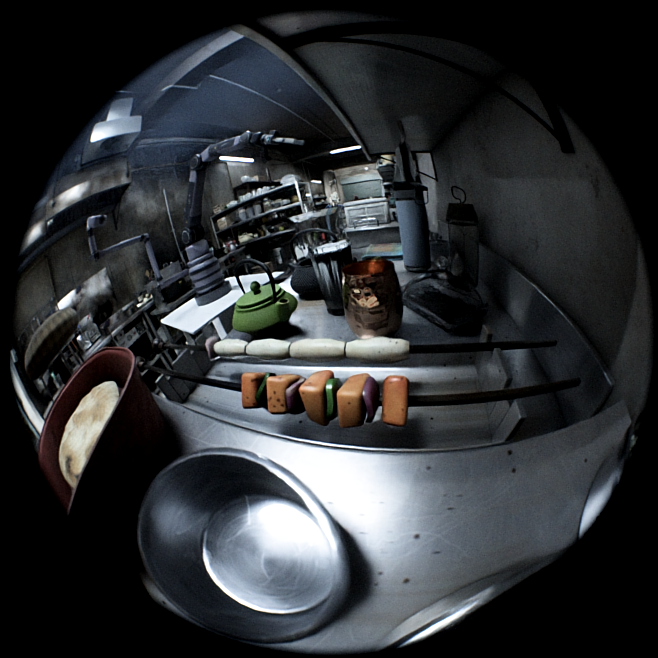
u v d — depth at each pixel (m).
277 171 4.842
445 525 0.053
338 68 0.121
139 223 1.719
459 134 0.314
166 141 1.558
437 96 0.179
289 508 0.075
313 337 0.389
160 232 2.099
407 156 0.468
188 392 0.306
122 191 1.091
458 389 0.220
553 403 0.147
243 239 3.111
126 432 0.068
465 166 0.380
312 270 0.507
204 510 0.066
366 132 0.443
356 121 0.353
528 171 0.144
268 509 0.074
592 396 0.078
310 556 0.052
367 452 0.098
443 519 0.056
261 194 2.598
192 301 1.056
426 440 0.181
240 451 0.066
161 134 1.391
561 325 0.150
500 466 0.065
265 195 2.795
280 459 0.101
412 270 0.557
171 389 0.272
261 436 0.116
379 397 0.173
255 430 0.202
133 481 0.059
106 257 1.342
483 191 0.336
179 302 1.493
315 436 0.215
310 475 0.091
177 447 0.110
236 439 0.116
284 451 0.105
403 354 0.213
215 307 0.829
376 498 0.075
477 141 0.249
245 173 3.644
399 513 0.065
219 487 0.073
